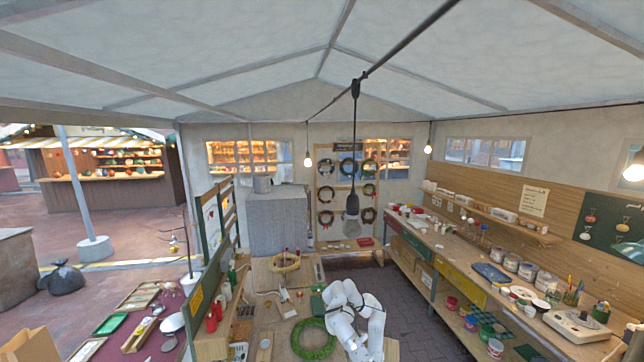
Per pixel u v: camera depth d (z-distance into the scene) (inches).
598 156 66.38
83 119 67.81
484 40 53.00
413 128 138.92
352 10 56.78
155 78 61.63
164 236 182.83
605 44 44.54
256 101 123.74
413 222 118.19
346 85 123.87
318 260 89.76
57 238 181.49
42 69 42.44
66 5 28.61
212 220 134.22
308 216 124.45
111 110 72.22
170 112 104.03
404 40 12.67
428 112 131.34
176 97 42.73
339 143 128.99
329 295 49.38
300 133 129.58
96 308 107.36
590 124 67.85
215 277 52.15
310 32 64.32
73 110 60.46
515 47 52.44
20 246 110.81
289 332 57.39
